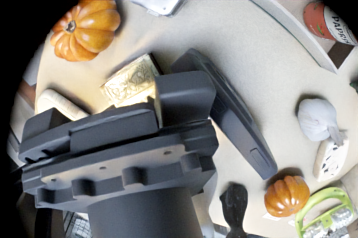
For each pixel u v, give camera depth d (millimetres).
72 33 94
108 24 102
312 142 226
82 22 86
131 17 128
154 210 61
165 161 56
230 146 233
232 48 154
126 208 58
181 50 157
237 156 244
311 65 156
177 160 58
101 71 164
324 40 129
